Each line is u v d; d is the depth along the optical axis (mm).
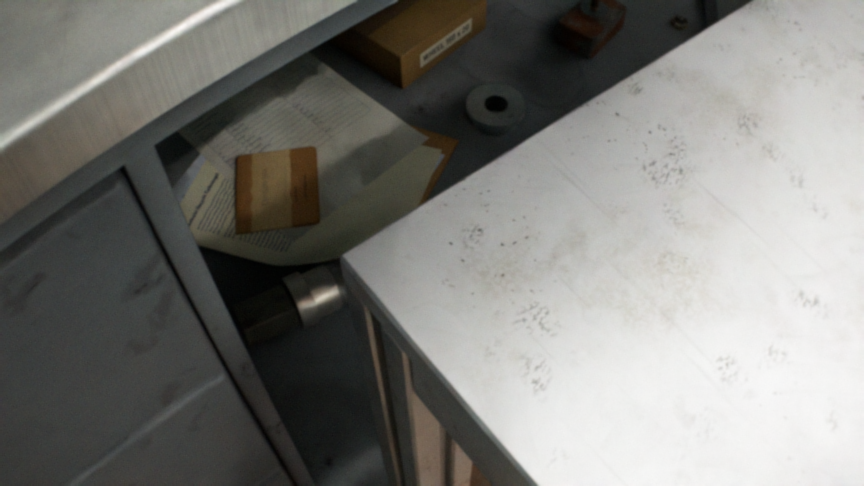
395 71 1023
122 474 315
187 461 348
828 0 375
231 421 353
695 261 284
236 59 157
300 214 921
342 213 924
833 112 327
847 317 267
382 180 951
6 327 215
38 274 212
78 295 231
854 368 255
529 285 280
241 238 909
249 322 796
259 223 915
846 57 349
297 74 1063
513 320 273
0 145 129
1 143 129
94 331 247
